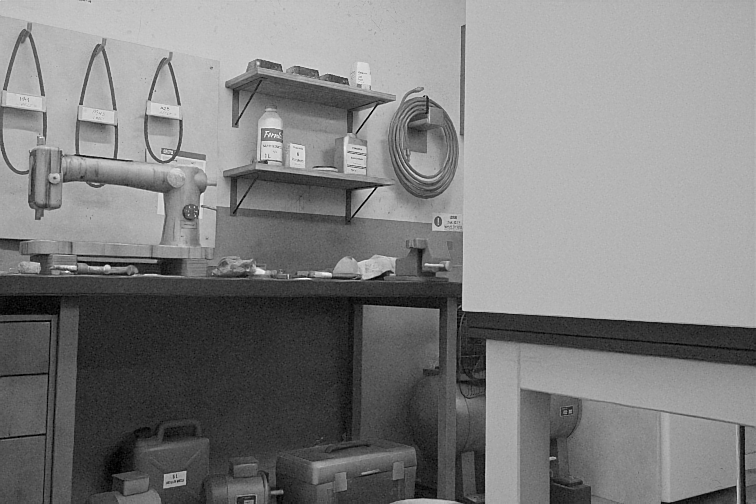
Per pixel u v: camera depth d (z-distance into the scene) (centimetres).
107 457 230.2
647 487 302.8
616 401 50.0
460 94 320.3
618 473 313.5
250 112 261.9
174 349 243.5
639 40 47.9
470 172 59.7
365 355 287.9
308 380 272.7
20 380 163.6
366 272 237.8
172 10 246.4
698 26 44.7
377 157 293.9
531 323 54.6
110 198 230.6
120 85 233.5
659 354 46.6
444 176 305.1
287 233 269.2
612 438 316.4
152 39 242.1
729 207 42.8
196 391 247.5
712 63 43.9
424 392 270.3
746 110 42.2
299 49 274.4
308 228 274.5
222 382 253.0
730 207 42.7
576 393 52.6
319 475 213.8
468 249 59.5
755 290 41.4
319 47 279.5
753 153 41.8
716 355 43.6
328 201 279.9
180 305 245.1
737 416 43.6
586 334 50.8
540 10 54.6
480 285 58.2
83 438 226.3
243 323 258.1
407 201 302.2
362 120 290.2
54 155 190.9
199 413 247.9
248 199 260.5
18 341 163.5
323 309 277.3
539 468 57.9
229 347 254.8
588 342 50.7
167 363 242.0
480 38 59.4
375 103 273.6
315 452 227.9
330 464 216.8
